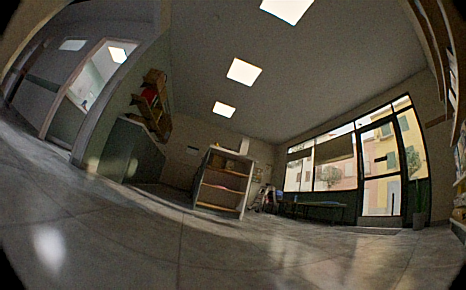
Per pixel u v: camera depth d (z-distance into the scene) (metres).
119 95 1.530
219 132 5.488
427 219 0.598
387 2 0.555
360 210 1.947
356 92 2.335
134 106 2.084
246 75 2.864
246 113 4.322
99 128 1.296
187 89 3.774
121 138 1.613
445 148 0.559
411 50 0.858
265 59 2.405
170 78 3.325
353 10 1.000
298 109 3.524
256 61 2.500
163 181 4.350
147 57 1.822
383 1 0.587
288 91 3.037
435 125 0.780
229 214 1.844
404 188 1.228
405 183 1.233
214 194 2.117
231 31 1.984
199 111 4.819
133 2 1.343
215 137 5.381
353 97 2.492
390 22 0.781
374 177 1.910
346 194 2.423
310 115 3.603
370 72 1.762
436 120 0.753
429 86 0.839
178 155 4.760
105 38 1.493
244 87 3.282
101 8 1.220
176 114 5.126
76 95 2.545
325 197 2.951
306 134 4.436
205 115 4.999
